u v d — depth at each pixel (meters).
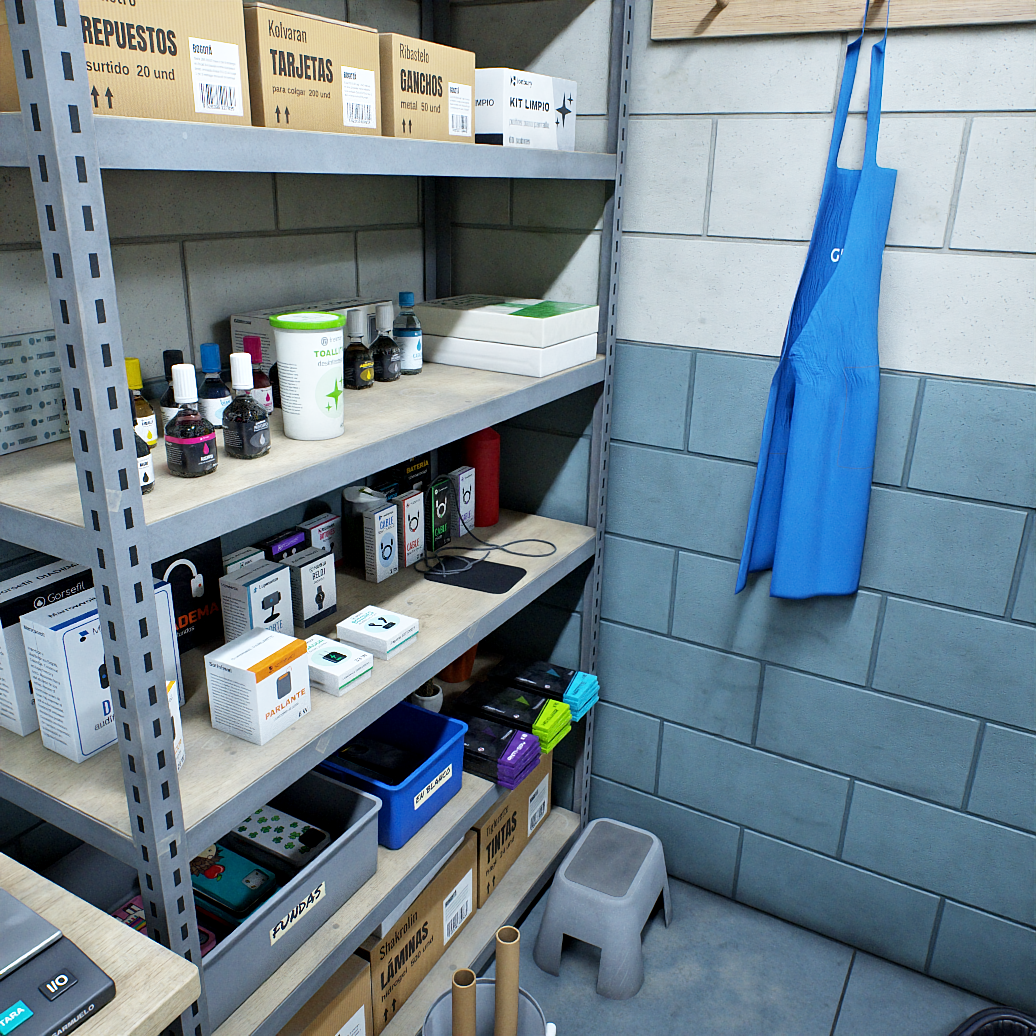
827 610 1.733
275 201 1.504
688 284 1.681
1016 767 1.645
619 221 1.673
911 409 1.555
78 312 0.774
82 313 0.775
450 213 1.881
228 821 1.061
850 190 1.494
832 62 1.461
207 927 1.336
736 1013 1.764
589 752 2.073
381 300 1.611
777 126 1.529
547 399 1.563
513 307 1.637
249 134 0.897
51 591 1.156
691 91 1.579
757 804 1.935
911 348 1.527
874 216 1.443
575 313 1.615
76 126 0.739
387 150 1.080
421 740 1.679
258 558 1.495
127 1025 0.739
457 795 1.639
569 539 1.837
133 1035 0.738
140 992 0.769
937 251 1.470
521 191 1.789
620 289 1.748
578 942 1.919
